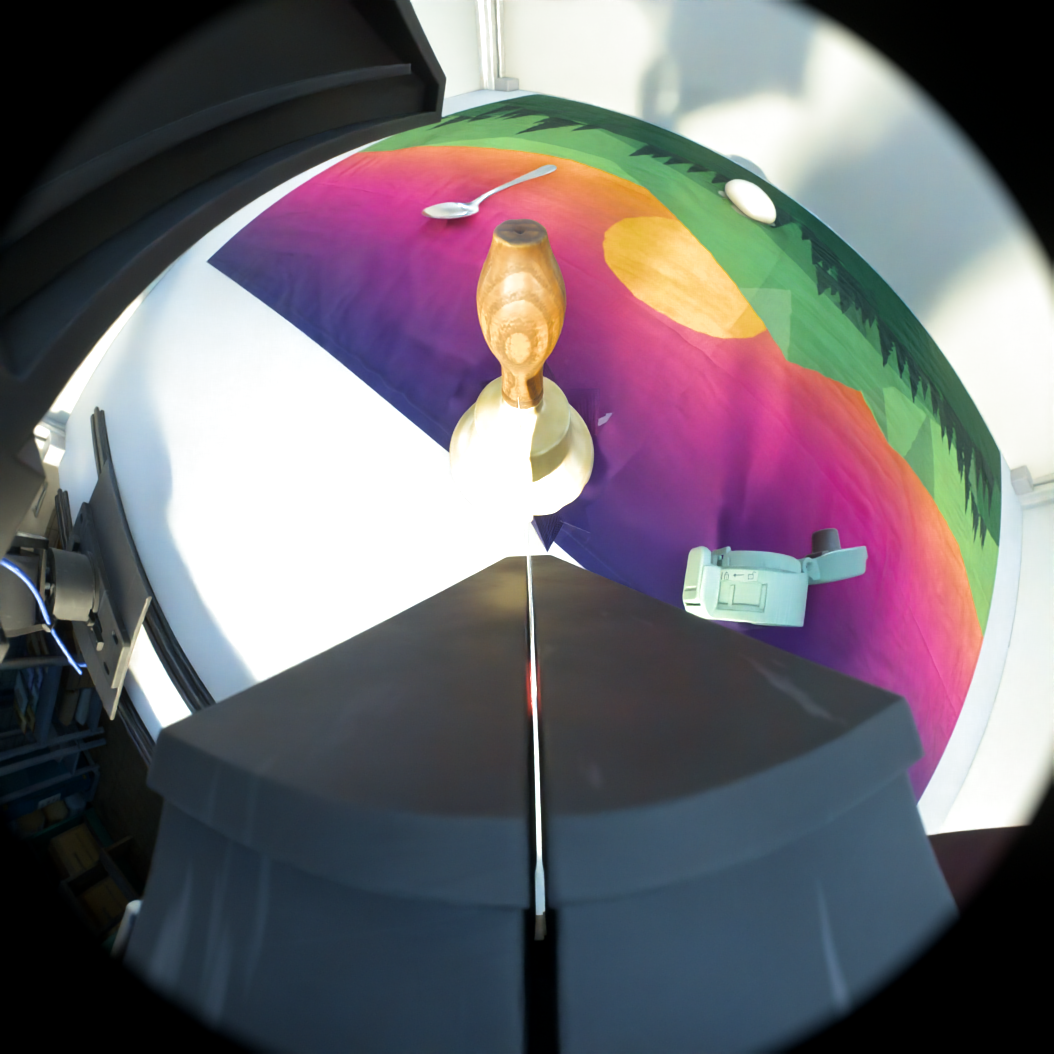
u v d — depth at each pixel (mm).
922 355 265
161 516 229
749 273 266
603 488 225
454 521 225
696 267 264
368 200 291
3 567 74
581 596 56
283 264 275
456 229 272
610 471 229
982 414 252
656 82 262
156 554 223
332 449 235
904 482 228
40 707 523
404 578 220
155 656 206
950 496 225
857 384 246
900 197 166
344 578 220
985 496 224
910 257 221
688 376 241
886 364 254
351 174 311
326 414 240
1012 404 187
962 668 184
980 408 252
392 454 233
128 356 273
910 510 222
